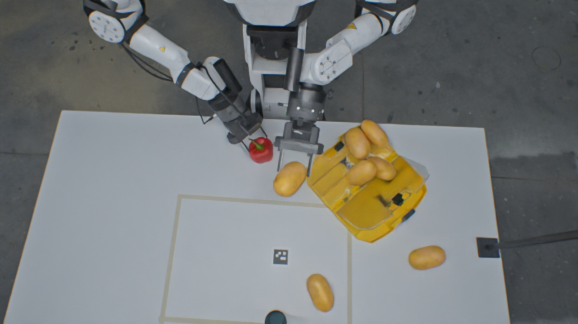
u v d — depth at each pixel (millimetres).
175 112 2003
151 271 1049
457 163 1146
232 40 2151
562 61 2087
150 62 2105
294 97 807
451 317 1004
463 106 2001
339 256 1059
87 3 757
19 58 2122
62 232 1087
